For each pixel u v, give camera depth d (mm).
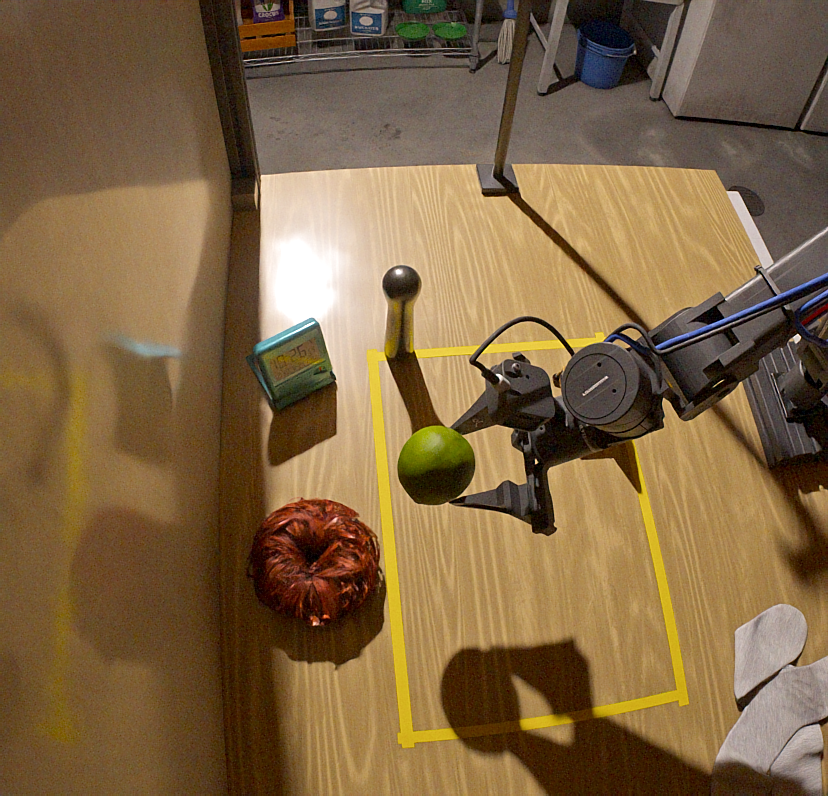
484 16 2933
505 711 665
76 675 324
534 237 1006
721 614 714
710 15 2118
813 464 813
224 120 915
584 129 2530
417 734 652
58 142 355
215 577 722
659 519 780
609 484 804
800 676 643
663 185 1080
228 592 731
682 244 1010
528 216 1028
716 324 473
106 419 433
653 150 2486
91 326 415
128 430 479
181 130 677
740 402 864
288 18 2694
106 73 432
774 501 787
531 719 659
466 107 2574
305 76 2678
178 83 657
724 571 742
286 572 697
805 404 786
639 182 1080
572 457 567
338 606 688
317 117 2528
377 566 723
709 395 495
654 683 675
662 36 2525
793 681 646
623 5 2709
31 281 324
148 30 532
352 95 2604
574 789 615
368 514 784
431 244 994
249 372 879
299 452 823
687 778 611
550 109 2589
